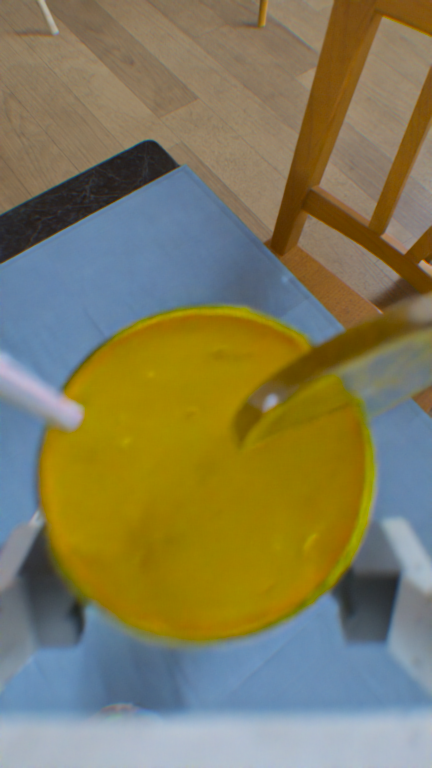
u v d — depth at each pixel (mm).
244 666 311
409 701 305
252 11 1784
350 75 547
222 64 1661
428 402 701
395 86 1638
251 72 1648
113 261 431
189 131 1531
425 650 83
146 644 315
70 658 310
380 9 485
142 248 437
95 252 434
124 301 415
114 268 428
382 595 88
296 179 684
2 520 343
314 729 53
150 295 418
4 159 1470
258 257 436
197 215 453
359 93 1619
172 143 1509
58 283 421
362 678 309
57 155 1480
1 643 83
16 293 416
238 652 314
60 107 1563
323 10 1797
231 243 441
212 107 1576
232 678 308
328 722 54
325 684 308
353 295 769
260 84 1625
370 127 1556
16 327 403
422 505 353
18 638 87
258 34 1731
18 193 1419
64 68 1638
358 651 315
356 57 530
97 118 1546
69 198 459
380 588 87
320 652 315
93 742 51
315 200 692
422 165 1496
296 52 1696
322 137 616
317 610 325
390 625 90
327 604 326
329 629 320
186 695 304
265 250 439
